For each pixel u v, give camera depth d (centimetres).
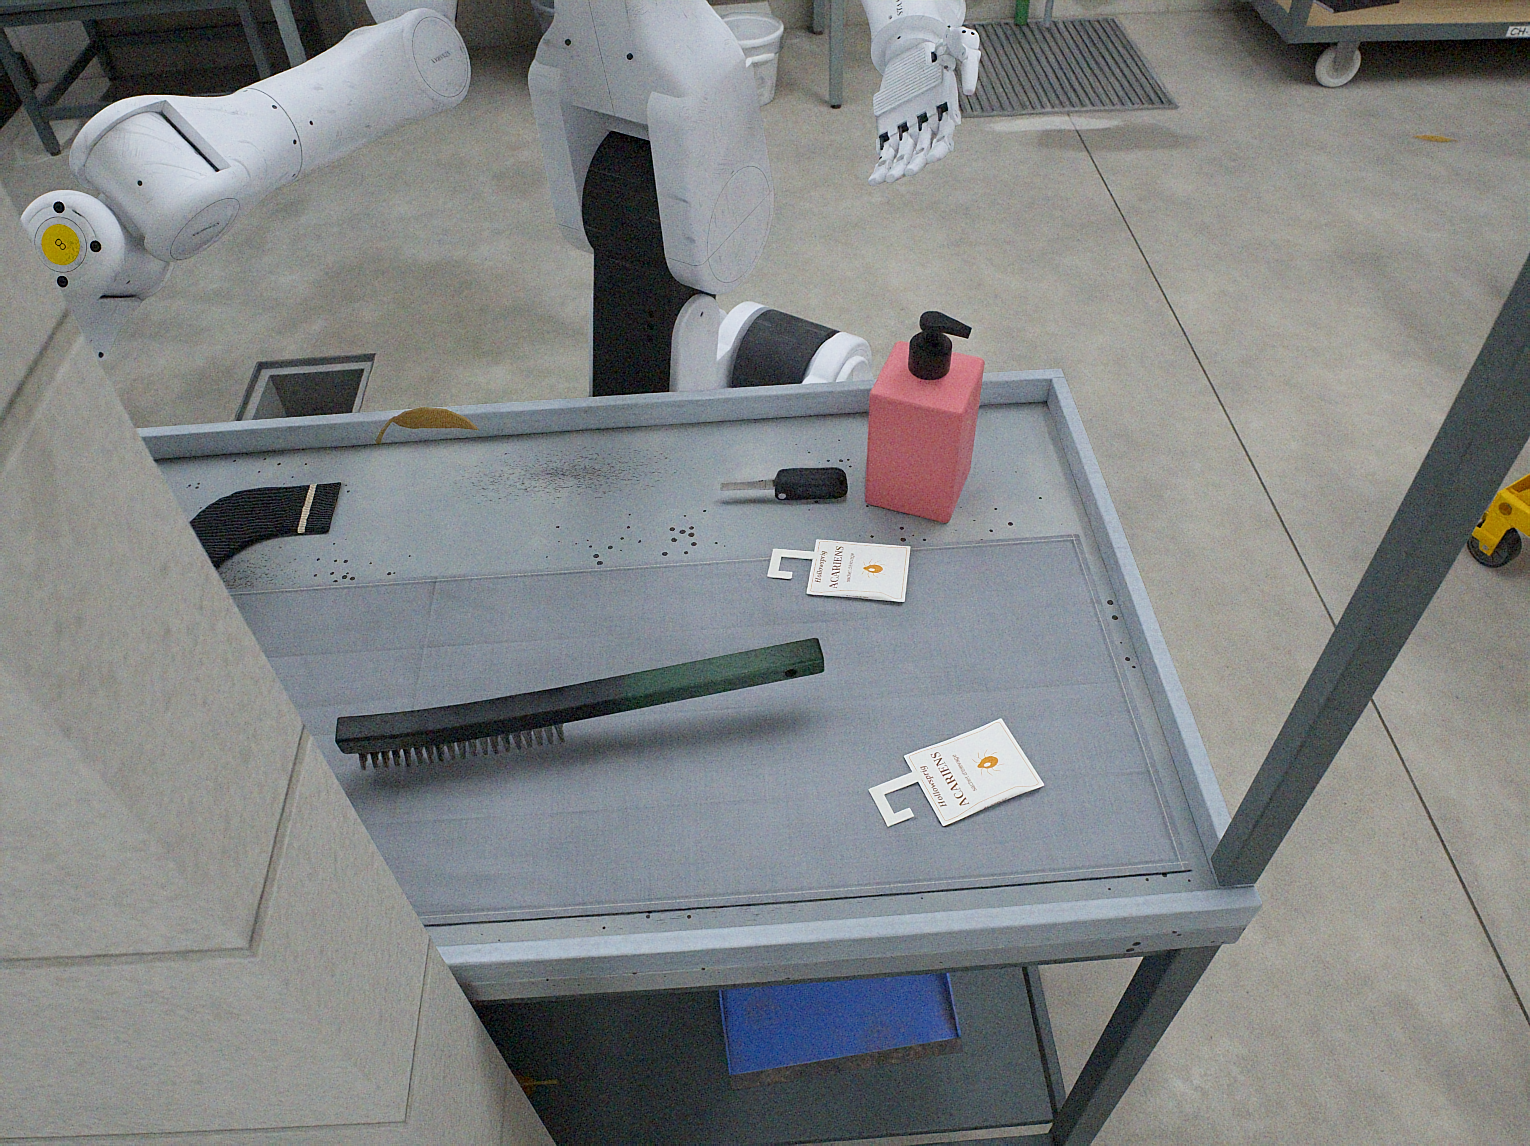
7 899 37.2
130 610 34.4
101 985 42.5
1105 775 80.6
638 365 129.9
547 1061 119.7
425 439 107.4
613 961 70.4
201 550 39.3
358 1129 56.9
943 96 98.5
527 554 97.2
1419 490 47.3
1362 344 233.4
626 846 77.9
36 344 30.3
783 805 79.8
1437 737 168.0
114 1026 45.6
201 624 39.0
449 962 69.6
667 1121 115.3
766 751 82.8
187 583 38.2
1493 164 283.5
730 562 95.6
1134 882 75.1
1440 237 260.6
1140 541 197.2
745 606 92.3
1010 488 100.9
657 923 74.2
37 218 78.3
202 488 104.1
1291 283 248.9
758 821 78.9
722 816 79.3
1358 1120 132.0
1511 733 168.0
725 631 90.6
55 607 30.5
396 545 98.4
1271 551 194.7
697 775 81.6
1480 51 329.6
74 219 78.3
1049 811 78.8
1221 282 249.7
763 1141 113.7
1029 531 97.3
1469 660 177.5
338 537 99.2
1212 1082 135.8
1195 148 291.1
